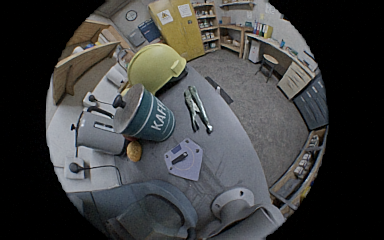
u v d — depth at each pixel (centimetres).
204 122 18.4
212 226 6.4
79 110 13.2
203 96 21.1
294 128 44.7
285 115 60.2
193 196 12.4
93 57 14.4
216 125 17.2
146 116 11.0
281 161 44.3
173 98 24.6
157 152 19.6
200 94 21.7
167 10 46.7
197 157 14.2
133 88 12.0
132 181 18.4
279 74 75.7
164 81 22.3
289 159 36.4
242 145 13.5
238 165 12.2
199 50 157.6
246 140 13.5
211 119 18.1
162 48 16.2
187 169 13.8
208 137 16.8
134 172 19.6
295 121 45.6
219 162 14.0
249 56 108.5
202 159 15.1
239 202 6.5
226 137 15.4
